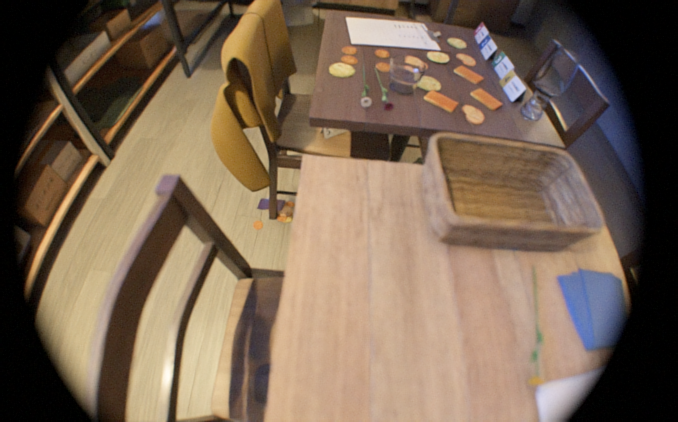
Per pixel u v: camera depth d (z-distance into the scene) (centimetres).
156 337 98.1
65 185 119.1
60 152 116.3
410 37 89.2
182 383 90.4
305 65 207.3
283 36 92.5
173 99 176.5
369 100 64.8
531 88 98.1
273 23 82.5
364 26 91.4
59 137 139.5
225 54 62.2
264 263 117.9
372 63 77.9
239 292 66.2
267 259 119.0
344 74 72.4
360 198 50.7
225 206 132.7
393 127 63.8
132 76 174.1
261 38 73.9
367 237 46.3
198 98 178.1
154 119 164.6
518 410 32.7
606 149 182.5
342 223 47.5
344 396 33.4
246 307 64.3
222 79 191.4
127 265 32.8
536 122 68.7
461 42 90.4
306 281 41.5
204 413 85.9
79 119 117.0
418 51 84.5
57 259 110.4
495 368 35.9
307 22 248.1
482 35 91.7
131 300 33.9
